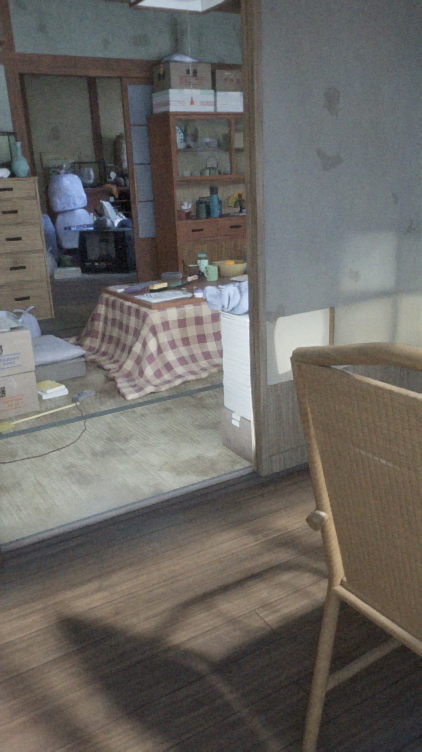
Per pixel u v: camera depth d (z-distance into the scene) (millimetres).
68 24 5039
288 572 1763
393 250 2360
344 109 2092
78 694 1387
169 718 1316
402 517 875
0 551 1823
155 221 5770
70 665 1469
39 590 1737
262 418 2232
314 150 2070
